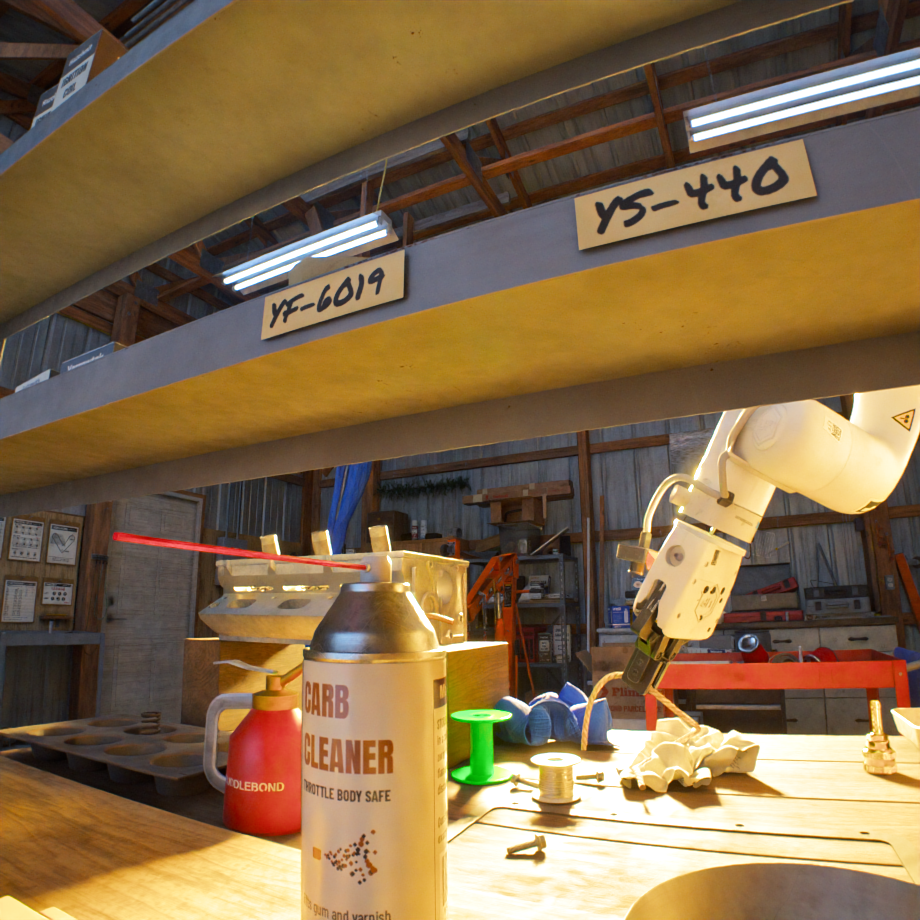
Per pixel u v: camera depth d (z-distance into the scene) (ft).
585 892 1.160
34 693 12.182
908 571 12.955
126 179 1.653
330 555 2.642
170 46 1.142
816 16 10.226
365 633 0.799
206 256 14.464
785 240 0.672
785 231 0.655
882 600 13.000
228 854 1.197
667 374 1.071
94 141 1.494
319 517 21.701
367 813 0.731
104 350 1.252
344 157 1.593
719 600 1.862
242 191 1.747
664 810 1.647
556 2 1.166
